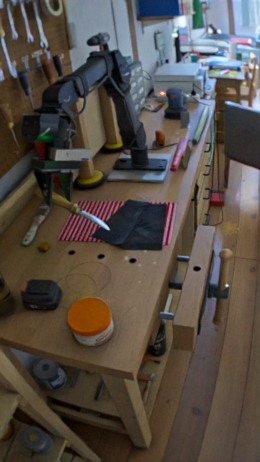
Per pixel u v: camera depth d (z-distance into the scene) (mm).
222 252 748
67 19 1078
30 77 1022
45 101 726
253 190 2565
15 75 938
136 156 1146
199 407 1362
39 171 773
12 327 732
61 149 705
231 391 1397
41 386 1380
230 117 2190
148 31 2252
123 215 997
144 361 1335
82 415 1201
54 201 790
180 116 1544
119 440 1281
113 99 965
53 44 1104
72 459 1120
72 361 667
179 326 697
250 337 1603
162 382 1485
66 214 1043
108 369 641
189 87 2222
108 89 927
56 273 852
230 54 3366
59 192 1149
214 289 828
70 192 802
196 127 1391
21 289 754
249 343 1577
